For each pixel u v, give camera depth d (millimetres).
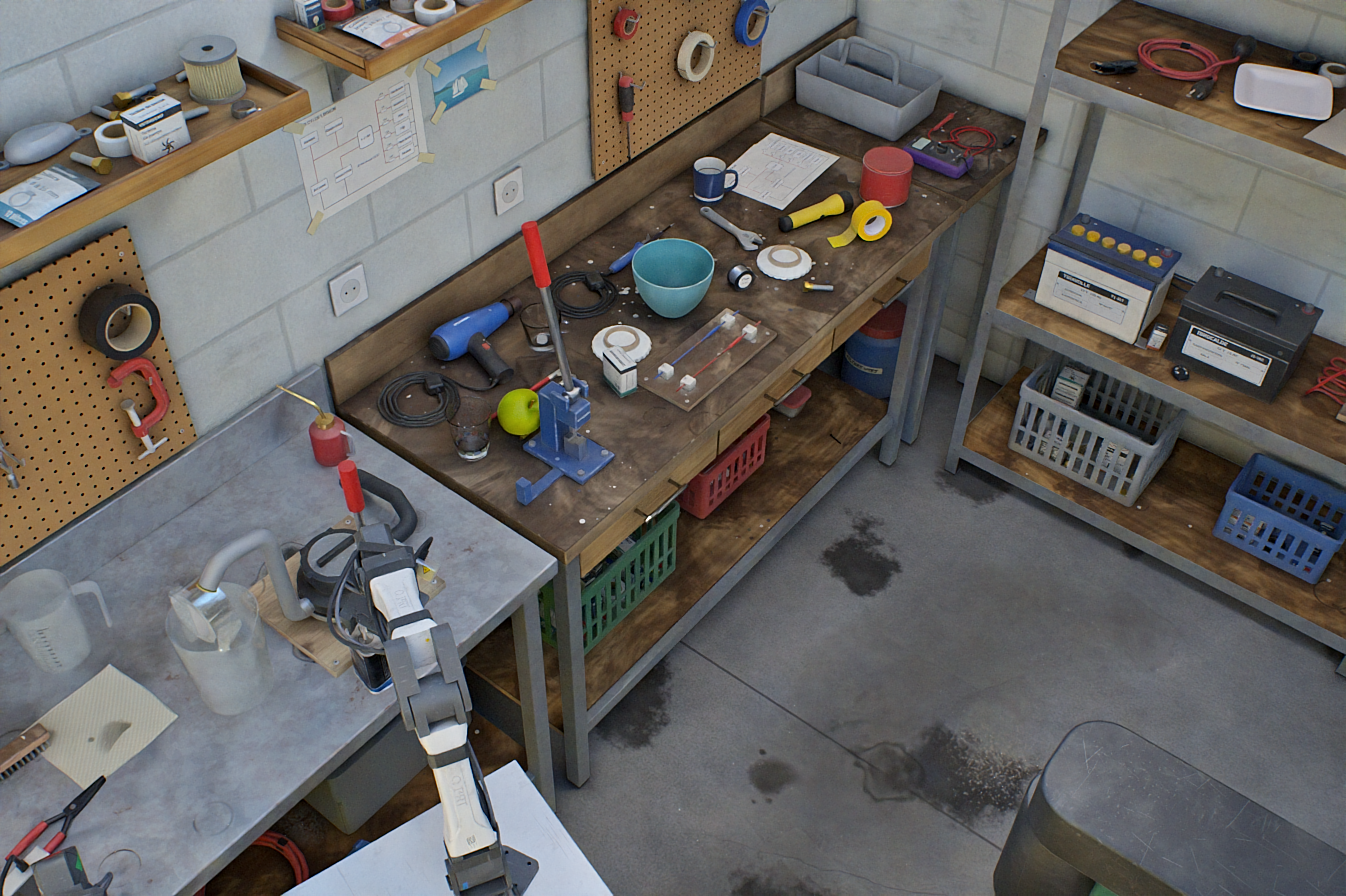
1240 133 2736
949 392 4106
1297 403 3160
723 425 2710
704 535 3388
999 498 3779
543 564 2387
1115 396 3870
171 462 2389
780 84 3522
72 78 1907
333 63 2101
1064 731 3215
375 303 2655
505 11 2232
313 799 2766
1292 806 3077
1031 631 3435
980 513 3736
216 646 2243
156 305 2216
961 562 3602
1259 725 3237
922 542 3653
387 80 2401
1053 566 3597
